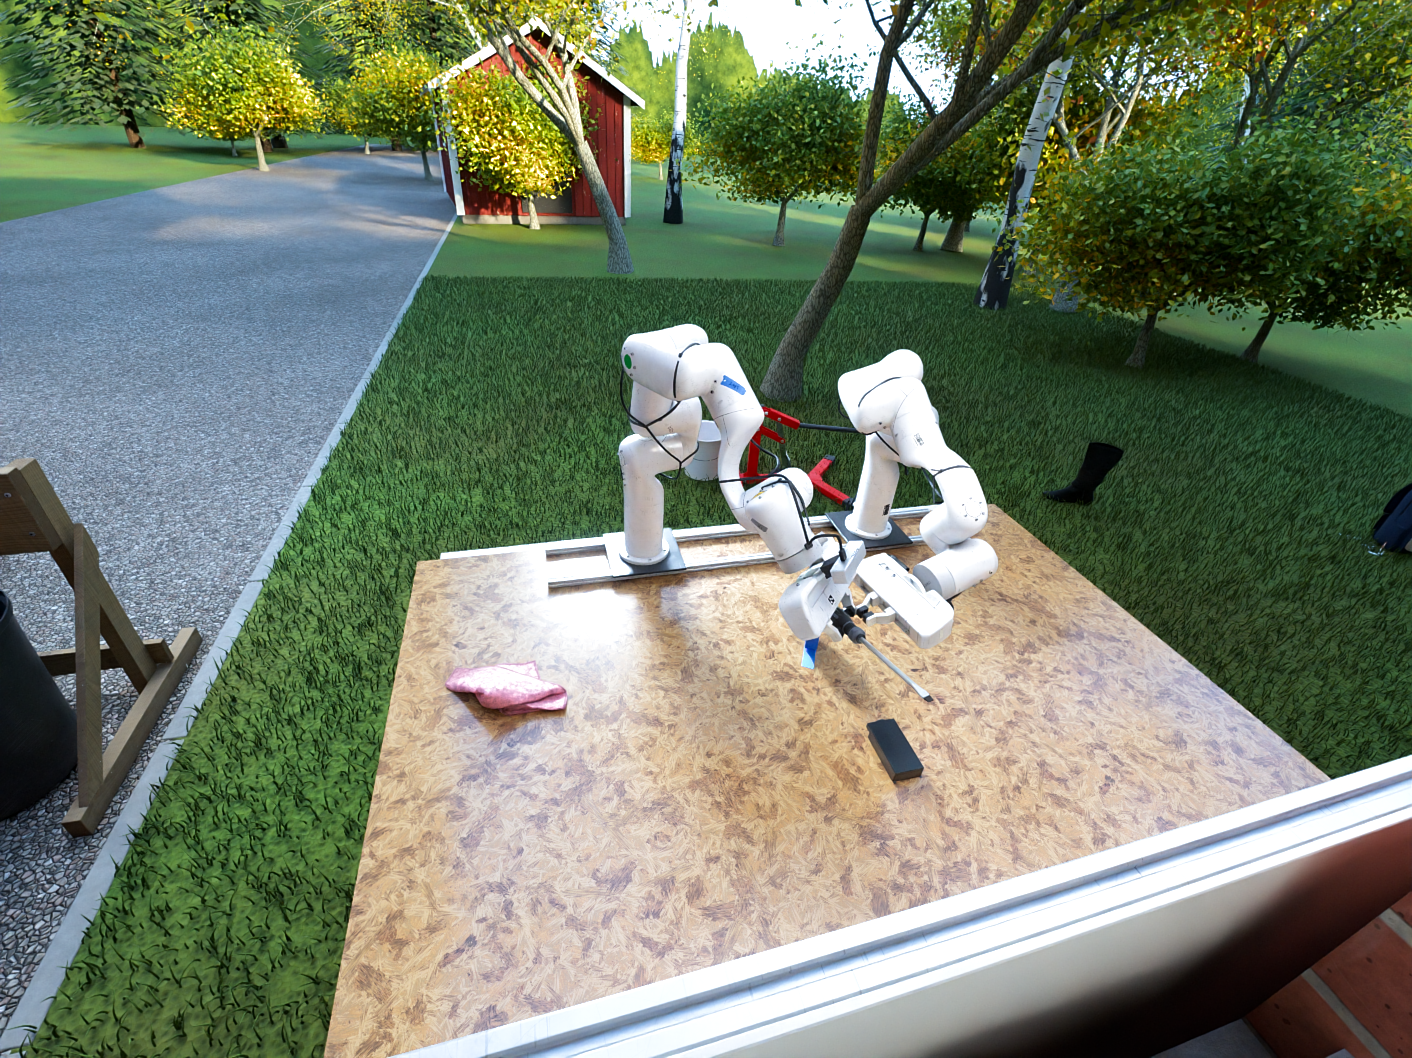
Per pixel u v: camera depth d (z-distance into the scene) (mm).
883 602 1047
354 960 782
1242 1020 415
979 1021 370
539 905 854
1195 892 350
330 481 3169
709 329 5959
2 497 1538
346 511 2944
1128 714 1220
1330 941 594
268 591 2428
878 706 1197
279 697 2022
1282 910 442
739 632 1348
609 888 880
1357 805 406
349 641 2265
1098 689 1272
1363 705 2287
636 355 1081
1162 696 1267
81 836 1612
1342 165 4669
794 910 871
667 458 1373
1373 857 432
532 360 4911
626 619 1359
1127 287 5854
